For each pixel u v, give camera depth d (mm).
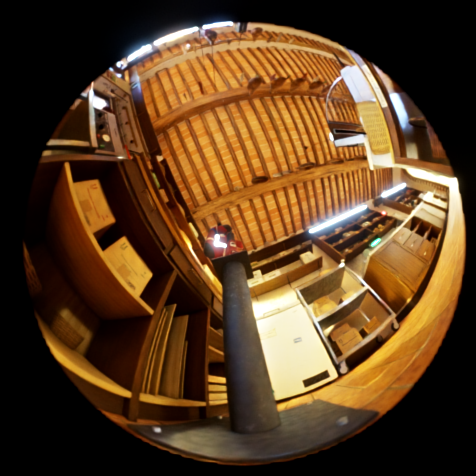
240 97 1544
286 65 1037
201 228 3021
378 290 981
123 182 393
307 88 1296
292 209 3098
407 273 595
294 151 2409
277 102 1782
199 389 322
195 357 494
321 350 635
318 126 2097
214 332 747
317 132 2145
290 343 798
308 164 1867
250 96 1499
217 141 2179
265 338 918
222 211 2648
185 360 480
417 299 380
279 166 2529
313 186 2825
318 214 3179
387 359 151
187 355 509
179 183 2473
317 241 2447
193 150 2190
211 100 1442
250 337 372
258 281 2060
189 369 428
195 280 775
